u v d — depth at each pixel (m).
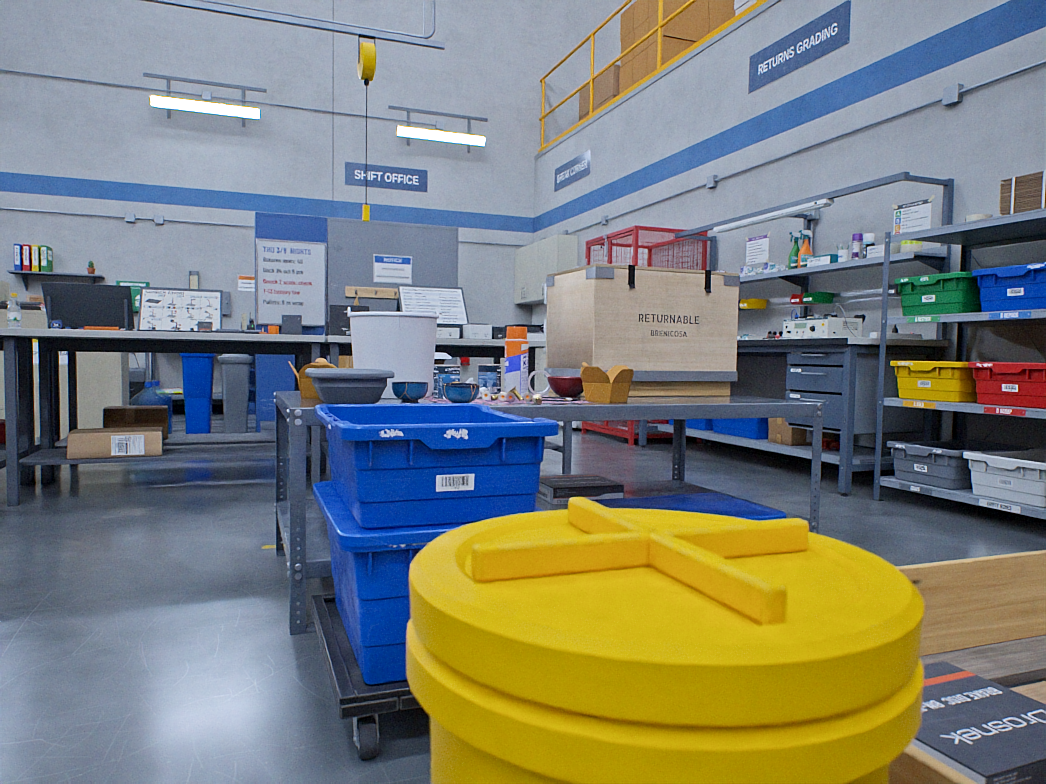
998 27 4.132
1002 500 3.492
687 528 0.769
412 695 1.416
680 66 7.119
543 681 0.548
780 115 5.803
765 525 0.796
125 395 6.421
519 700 0.572
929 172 4.552
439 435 1.412
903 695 0.599
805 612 0.620
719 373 2.948
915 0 4.640
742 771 0.520
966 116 4.318
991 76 4.173
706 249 6.671
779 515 2.639
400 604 1.442
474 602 0.607
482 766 0.614
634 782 0.524
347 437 1.367
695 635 0.543
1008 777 1.036
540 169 10.457
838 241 5.248
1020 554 1.691
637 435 6.534
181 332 3.807
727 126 6.437
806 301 5.179
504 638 0.564
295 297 6.656
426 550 0.766
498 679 0.571
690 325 2.889
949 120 4.421
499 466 1.492
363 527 1.422
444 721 0.613
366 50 5.055
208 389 6.507
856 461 4.346
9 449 3.605
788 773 0.525
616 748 0.526
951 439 4.253
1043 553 1.709
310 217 6.674
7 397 3.590
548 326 3.115
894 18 4.789
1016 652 1.623
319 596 1.934
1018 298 3.415
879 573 0.709
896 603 0.622
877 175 4.924
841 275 5.223
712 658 0.519
